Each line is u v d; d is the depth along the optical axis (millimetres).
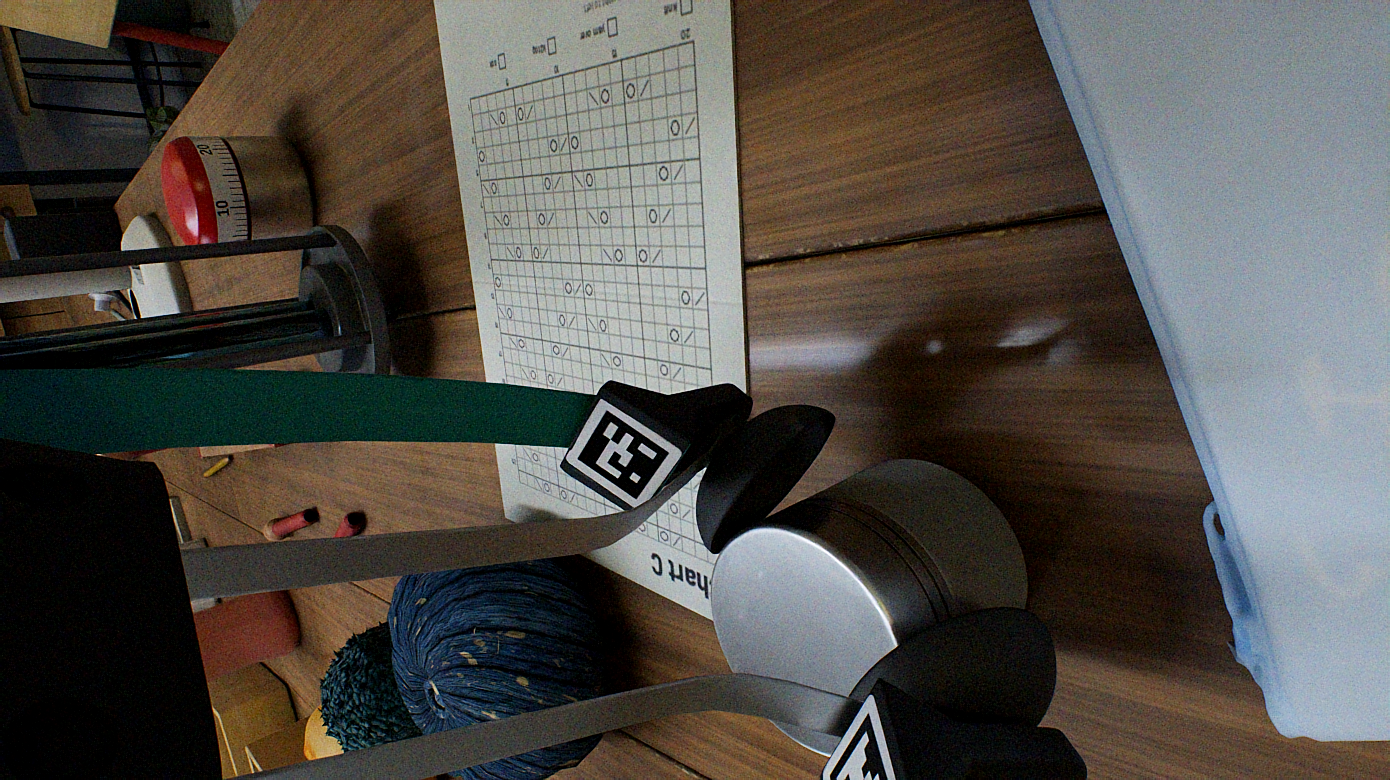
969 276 161
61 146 2979
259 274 534
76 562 62
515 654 265
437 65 296
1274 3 108
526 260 281
